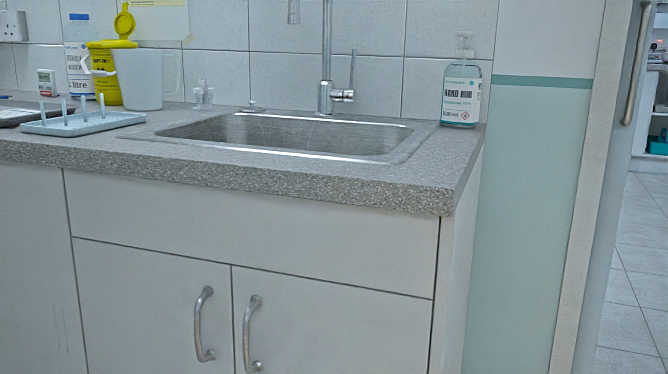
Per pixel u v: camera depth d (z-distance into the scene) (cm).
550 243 124.2
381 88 127.8
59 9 152.7
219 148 91.0
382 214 78.9
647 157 451.2
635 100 114.4
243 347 88.2
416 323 81.8
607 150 114.2
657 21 443.4
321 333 88.0
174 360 100.5
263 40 134.5
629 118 111.8
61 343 109.8
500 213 126.2
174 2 139.8
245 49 136.8
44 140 94.5
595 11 109.1
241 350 94.5
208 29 138.8
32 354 113.8
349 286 84.0
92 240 99.7
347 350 87.2
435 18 119.7
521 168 122.0
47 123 106.3
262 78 137.3
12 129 103.7
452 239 76.4
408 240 78.6
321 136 122.7
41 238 103.7
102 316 103.8
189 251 92.6
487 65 118.6
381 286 82.1
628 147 117.2
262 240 87.0
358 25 125.7
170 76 146.2
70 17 140.1
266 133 127.1
